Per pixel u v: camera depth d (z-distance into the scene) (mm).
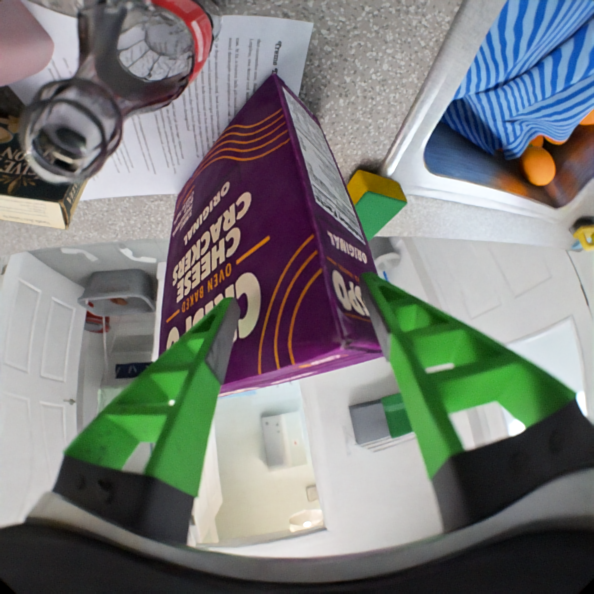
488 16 101
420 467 1458
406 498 1348
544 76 178
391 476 1404
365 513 1272
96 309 1758
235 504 2006
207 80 150
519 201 335
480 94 246
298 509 2088
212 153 179
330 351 71
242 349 98
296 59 147
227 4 99
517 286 1028
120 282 1650
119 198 229
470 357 54
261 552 1057
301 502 2126
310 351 76
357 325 77
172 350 70
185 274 157
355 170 256
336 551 1130
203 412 59
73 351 1575
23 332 1130
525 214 369
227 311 85
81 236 261
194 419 54
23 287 1179
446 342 57
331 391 1591
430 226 377
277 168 111
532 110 232
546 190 380
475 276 1276
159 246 1571
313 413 1492
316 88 171
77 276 1656
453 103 316
